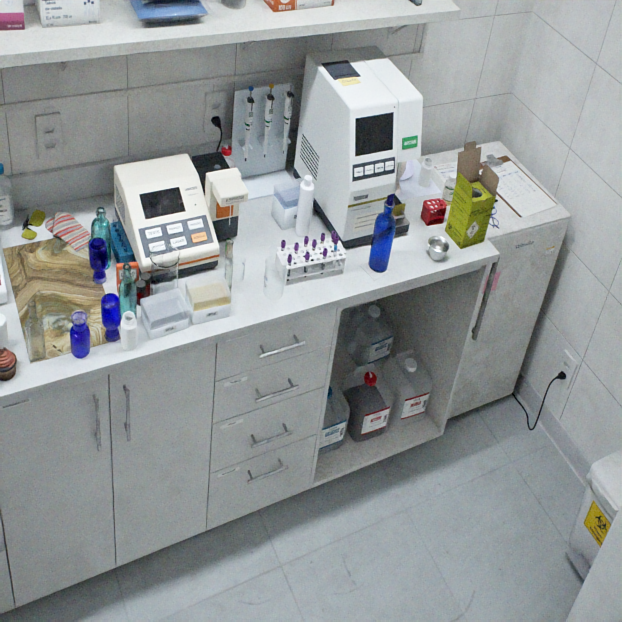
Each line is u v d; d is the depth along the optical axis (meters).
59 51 2.106
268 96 2.661
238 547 2.924
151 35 2.238
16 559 2.413
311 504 3.103
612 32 2.900
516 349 3.453
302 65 2.822
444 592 2.930
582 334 3.276
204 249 2.429
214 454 2.628
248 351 2.450
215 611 2.740
